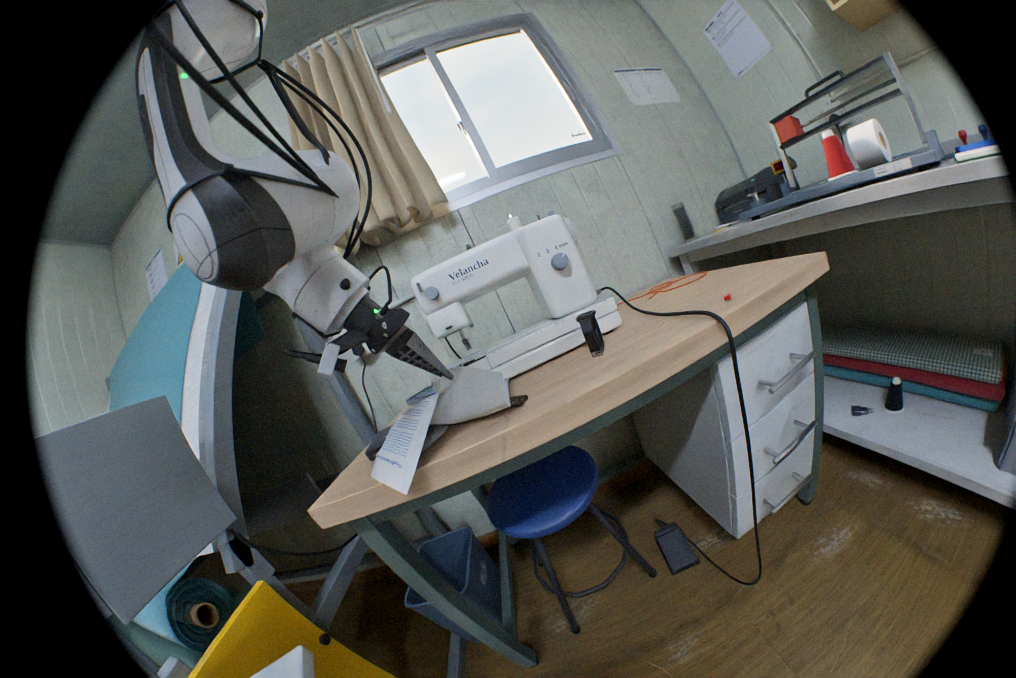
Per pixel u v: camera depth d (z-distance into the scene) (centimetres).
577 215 81.5
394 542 33.7
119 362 39.0
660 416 63.5
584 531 84.9
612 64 73.4
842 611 21.5
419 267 77.3
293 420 77.6
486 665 46.6
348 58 50.3
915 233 33.5
